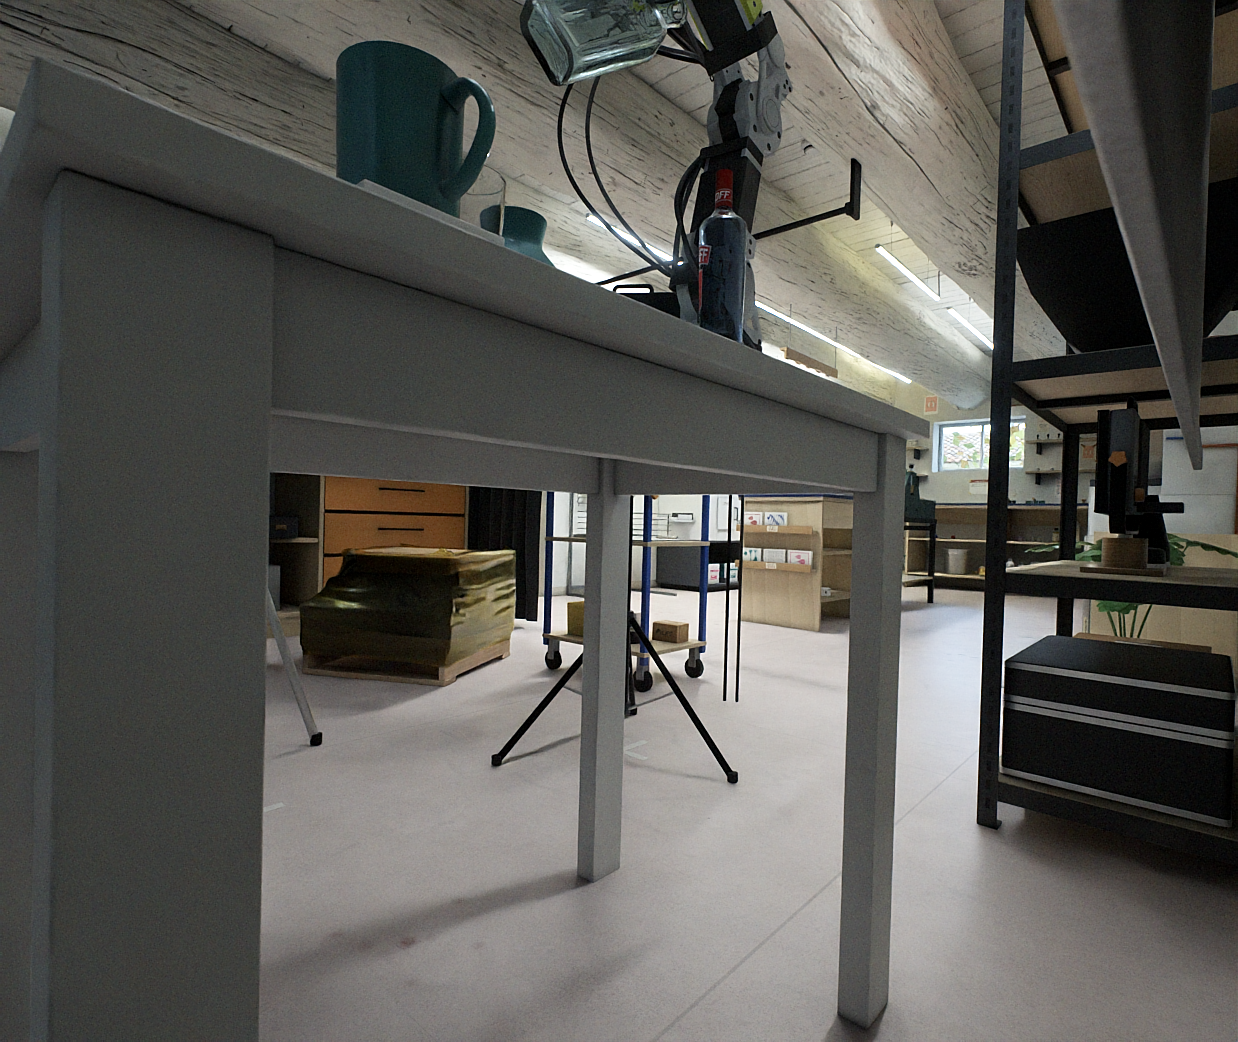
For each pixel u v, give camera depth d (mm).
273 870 1138
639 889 1110
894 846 1285
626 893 1097
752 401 587
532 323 395
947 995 877
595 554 1127
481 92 414
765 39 829
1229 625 2612
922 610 5073
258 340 276
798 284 3912
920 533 7355
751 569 4198
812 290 4029
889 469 810
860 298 4426
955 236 3098
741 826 1352
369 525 3532
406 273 320
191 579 260
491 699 2248
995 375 1375
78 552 234
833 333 4684
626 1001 850
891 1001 863
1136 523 1544
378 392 326
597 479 1118
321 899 1056
